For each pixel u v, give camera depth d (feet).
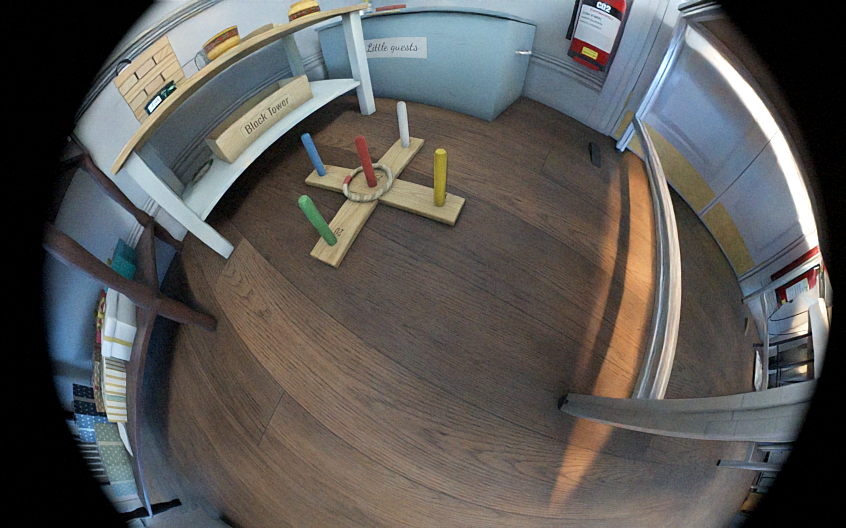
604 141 2.148
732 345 0.980
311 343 1.238
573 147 1.978
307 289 1.364
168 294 1.310
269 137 1.325
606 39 0.736
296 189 1.702
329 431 1.040
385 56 1.670
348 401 1.121
